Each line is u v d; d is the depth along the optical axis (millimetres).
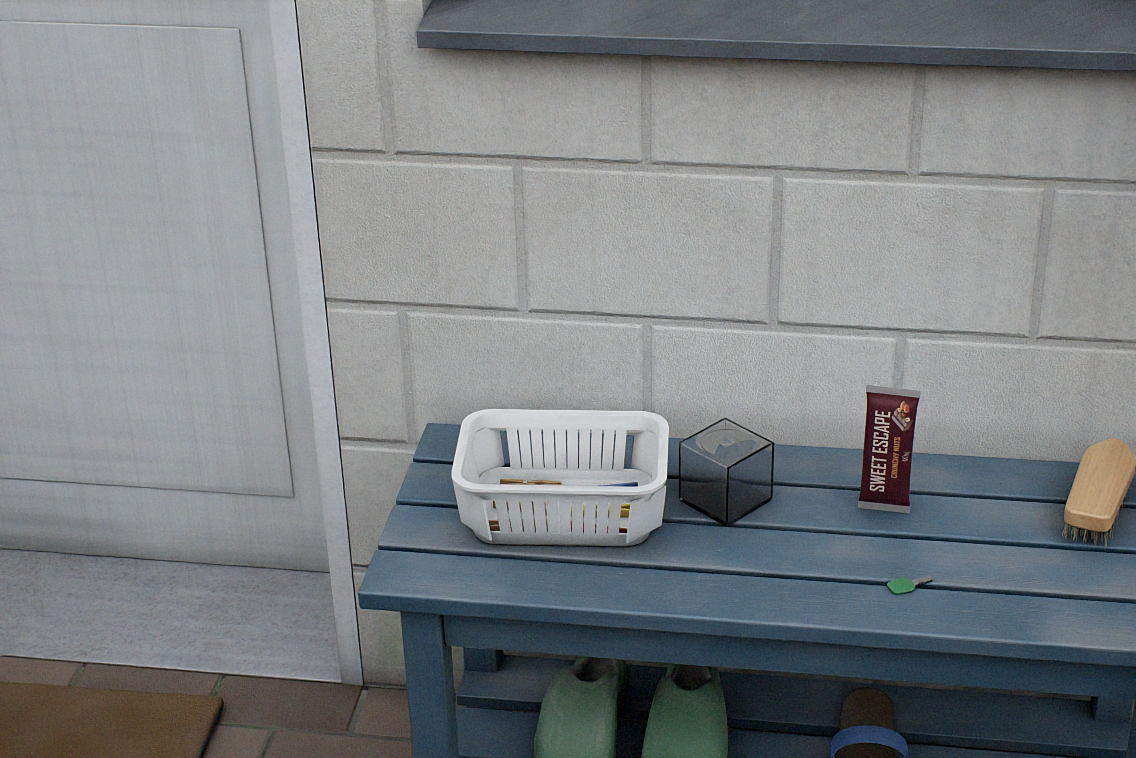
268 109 2511
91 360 2754
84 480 2867
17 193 2632
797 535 2153
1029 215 2160
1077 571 2082
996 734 2369
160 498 2866
